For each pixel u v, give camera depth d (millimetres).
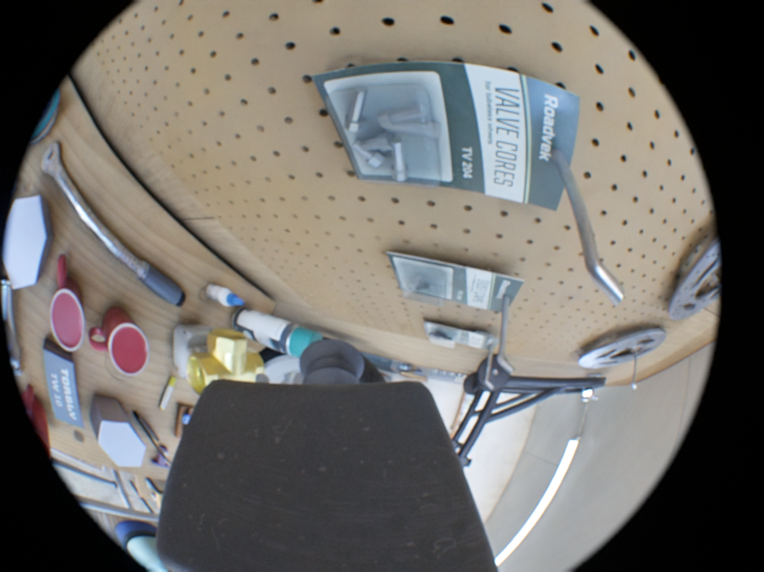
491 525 1252
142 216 291
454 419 2330
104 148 156
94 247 198
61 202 92
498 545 740
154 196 324
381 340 756
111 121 125
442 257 223
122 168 217
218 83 102
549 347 341
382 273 292
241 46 75
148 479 462
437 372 2625
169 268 368
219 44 69
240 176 197
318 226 242
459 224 175
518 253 176
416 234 205
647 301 117
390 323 477
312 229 250
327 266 324
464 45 60
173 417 363
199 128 144
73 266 152
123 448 156
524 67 55
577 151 77
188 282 415
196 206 318
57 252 105
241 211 257
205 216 341
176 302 362
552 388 470
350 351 93
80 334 130
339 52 81
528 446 1774
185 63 76
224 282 506
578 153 78
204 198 251
